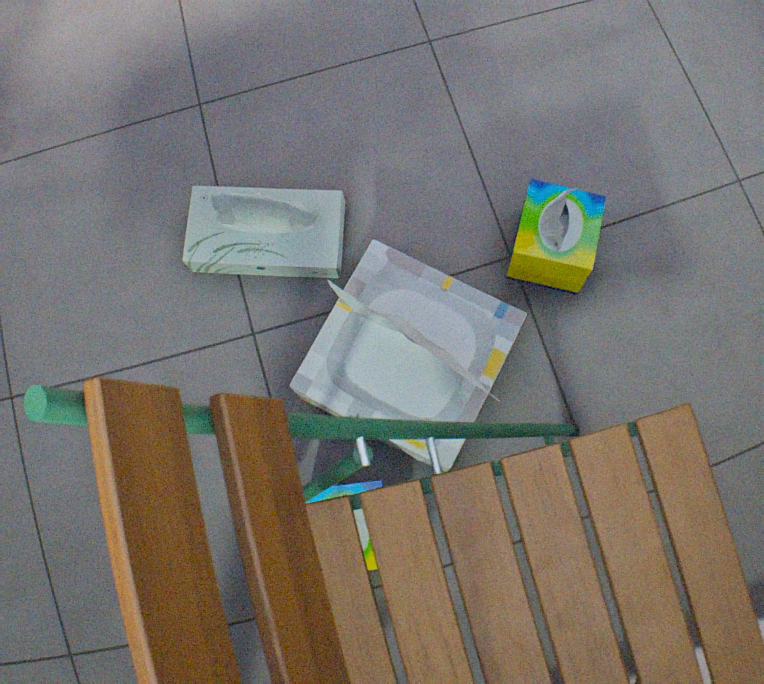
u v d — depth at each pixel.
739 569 0.659
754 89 1.424
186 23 1.448
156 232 1.272
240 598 1.032
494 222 1.300
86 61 1.408
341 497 0.685
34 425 1.122
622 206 1.318
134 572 0.335
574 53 1.443
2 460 1.094
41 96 1.373
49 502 1.072
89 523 1.064
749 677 0.613
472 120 1.378
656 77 1.427
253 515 0.434
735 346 1.219
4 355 1.167
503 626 0.637
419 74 1.414
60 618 0.994
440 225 1.295
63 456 1.105
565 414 1.169
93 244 1.258
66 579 1.022
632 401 1.179
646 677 0.616
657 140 1.373
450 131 1.368
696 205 1.323
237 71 1.406
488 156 1.350
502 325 1.132
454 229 1.293
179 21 1.449
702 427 1.162
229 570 1.049
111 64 1.406
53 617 0.994
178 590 0.354
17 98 1.370
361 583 0.651
